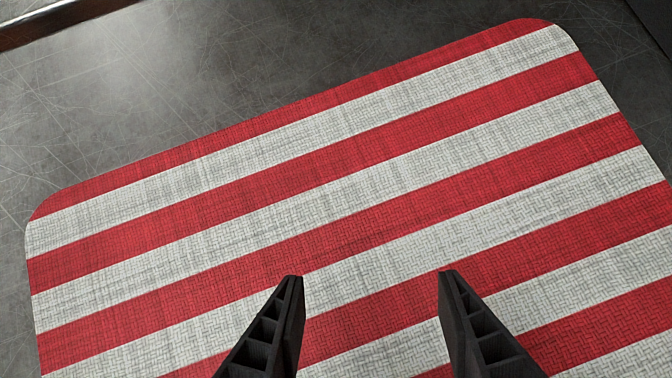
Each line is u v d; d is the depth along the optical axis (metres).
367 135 0.281
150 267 0.268
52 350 0.258
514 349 0.120
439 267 0.252
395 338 0.242
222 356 0.248
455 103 0.282
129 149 0.297
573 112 0.273
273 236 0.266
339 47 0.306
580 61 0.283
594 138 0.266
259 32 0.316
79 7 0.376
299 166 0.279
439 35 0.301
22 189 0.295
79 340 0.258
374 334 0.244
